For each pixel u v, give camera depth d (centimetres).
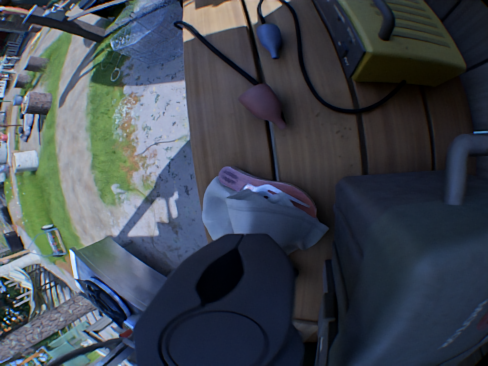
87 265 99.0
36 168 199.6
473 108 14.2
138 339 5.1
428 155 20.0
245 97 22.4
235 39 25.1
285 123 24.0
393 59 12.2
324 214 26.3
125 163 136.9
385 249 5.9
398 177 18.2
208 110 28.5
